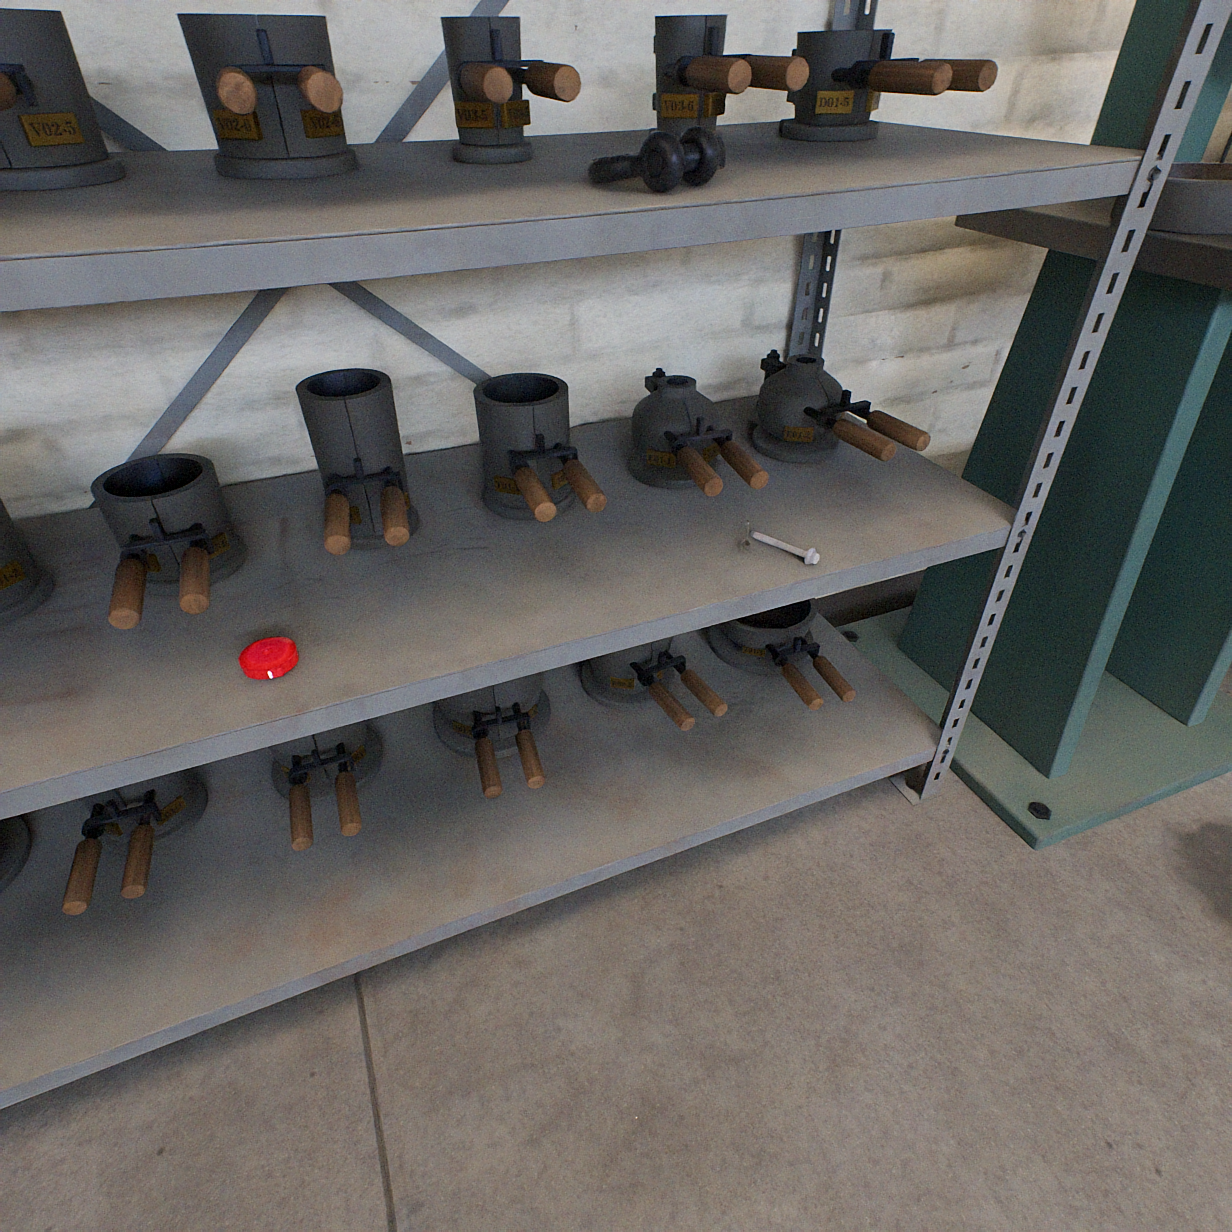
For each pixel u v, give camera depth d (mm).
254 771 1145
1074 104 1261
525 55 936
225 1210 825
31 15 591
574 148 854
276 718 690
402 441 1139
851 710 1234
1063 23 1179
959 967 1021
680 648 1363
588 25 947
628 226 574
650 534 937
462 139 762
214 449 1042
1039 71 1207
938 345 1428
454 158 774
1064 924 1070
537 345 1131
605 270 1111
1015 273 1399
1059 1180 839
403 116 907
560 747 1175
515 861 1014
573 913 1086
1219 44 958
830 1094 902
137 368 958
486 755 1026
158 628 797
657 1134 871
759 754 1160
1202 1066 929
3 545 788
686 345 1230
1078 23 1188
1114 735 1311
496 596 836
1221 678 1285
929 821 1208
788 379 1059
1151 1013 976
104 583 863
